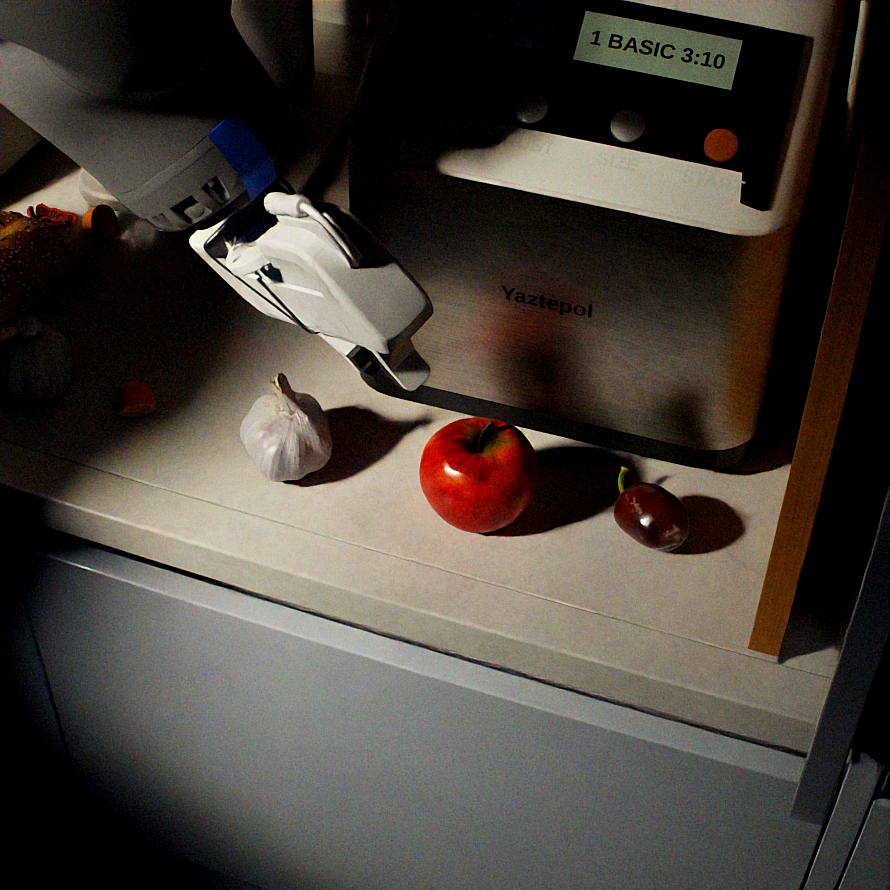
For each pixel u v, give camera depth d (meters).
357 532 0.956
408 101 0.889
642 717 0.942
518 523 0.963
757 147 0.851
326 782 1.089
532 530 0.959
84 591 1.033
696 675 0.884
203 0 0.741
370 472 0.991
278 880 1.217
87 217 1.138
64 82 0.742
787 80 0.854
